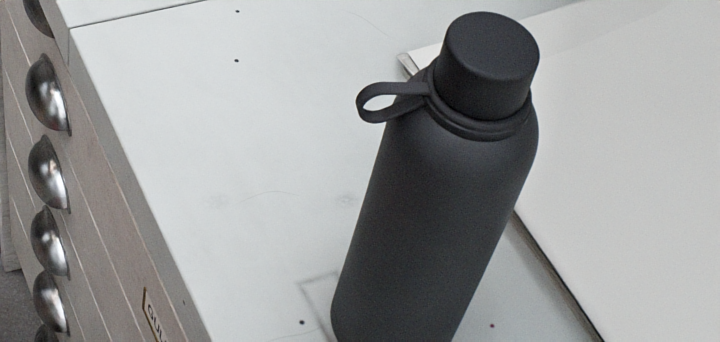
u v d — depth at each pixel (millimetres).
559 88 728
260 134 717
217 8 804
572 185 665
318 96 742
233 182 688
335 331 599
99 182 1020
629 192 660
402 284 532
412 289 531
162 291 884
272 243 653
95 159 1017
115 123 722
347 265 575
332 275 636
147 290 929
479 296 623
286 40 782
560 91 726
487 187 477
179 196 679
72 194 1147
